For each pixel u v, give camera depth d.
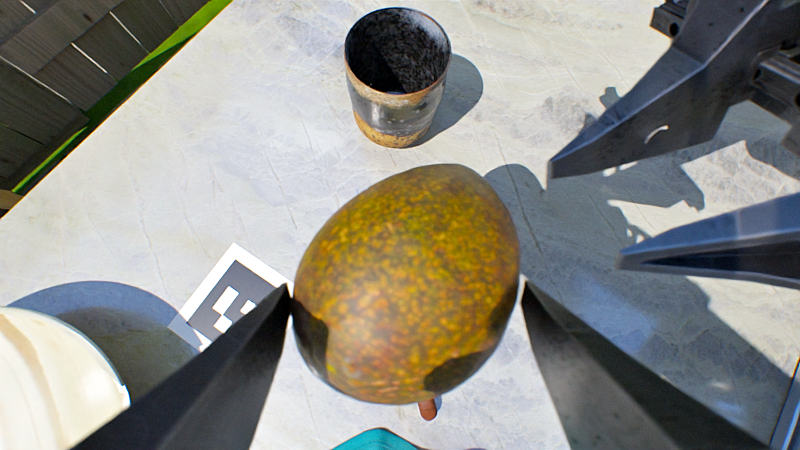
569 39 0.378
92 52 1.021
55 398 0.263
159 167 0.330
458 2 0.388
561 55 0.373
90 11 0.939
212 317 0.295
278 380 0.283
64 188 0.322
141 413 0.065
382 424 0.277
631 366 0.076
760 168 0.343
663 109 0.123
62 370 0.260
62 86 1.008
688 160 0.343
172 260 0.307
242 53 0.365
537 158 0.340
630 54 0.375
